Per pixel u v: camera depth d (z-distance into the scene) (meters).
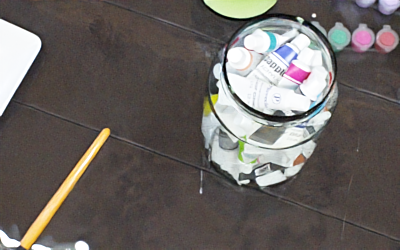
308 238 0.875
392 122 0.922
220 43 0.948
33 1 0.957
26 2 0.957
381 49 0.937
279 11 0.964
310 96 0.721
